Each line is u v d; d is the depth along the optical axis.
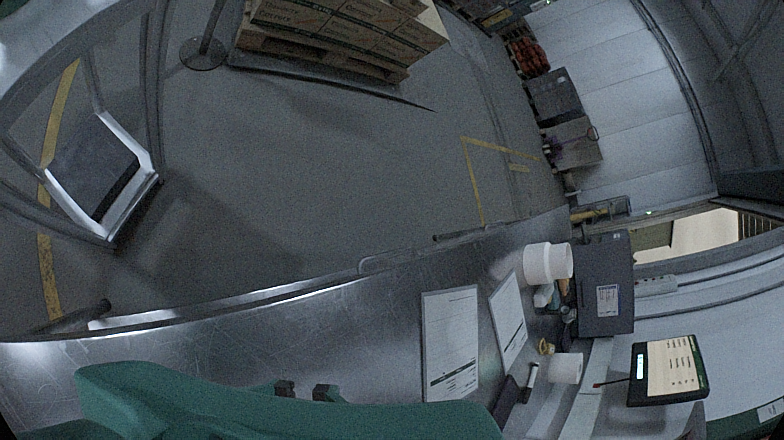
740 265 0.683
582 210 4.853
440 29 1.467
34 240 0.363
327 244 1.322
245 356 0.208
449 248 0.468
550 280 0.631
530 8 3.746
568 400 0.670
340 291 0.299
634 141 4.463
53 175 0.364
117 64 0.673
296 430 0.076
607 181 5.079
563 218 1.141
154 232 0.782
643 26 3.526
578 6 4.611
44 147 0.418
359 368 0.288
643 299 1.123
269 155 1.201
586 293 0.946
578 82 5.214
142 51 0.262
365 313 0.314
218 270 0.939
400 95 1.924
